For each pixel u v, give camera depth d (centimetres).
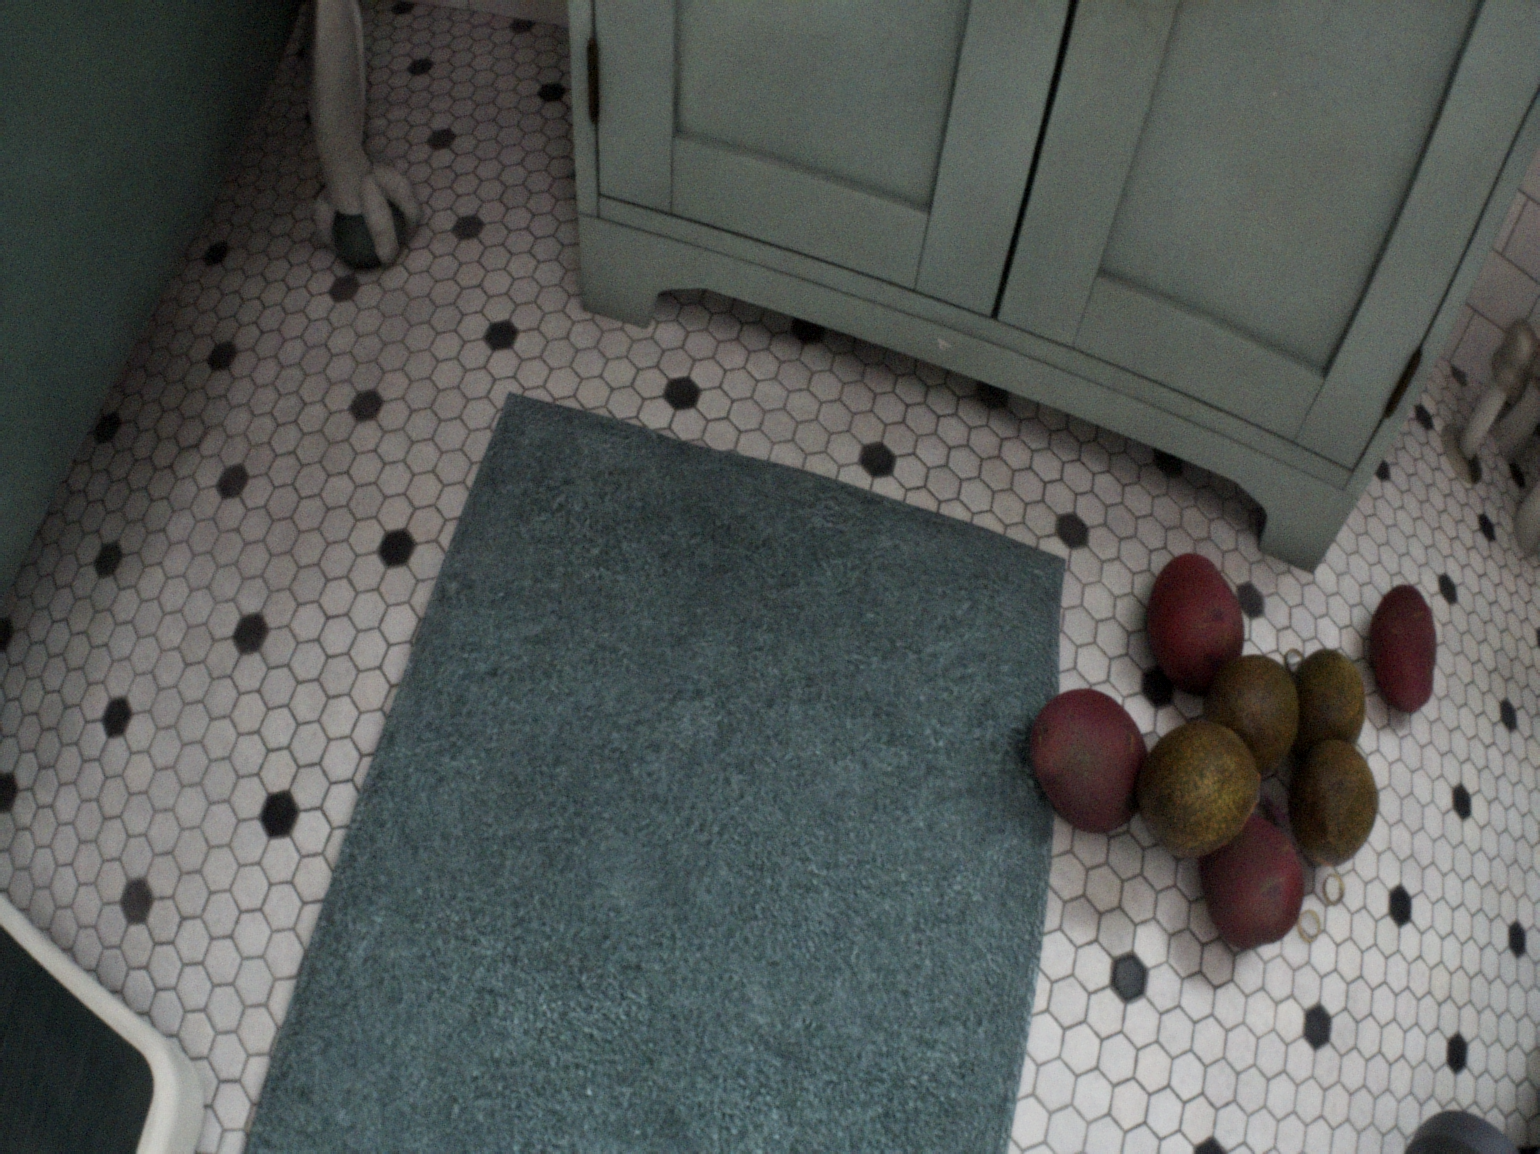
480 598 72.2
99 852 61.5
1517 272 82.2
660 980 61.0
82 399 50.3
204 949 59.5
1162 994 62.1
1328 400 66.7
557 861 64.1
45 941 51.8
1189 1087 59.0
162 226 54.0
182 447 78.3
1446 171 50.1
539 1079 57.5
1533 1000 60.1
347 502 76.6
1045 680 71.6
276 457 78.3
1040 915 63.5
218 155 59.3
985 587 74.9
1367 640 76.1
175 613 71.0
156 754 65.5
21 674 67.1
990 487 80.7
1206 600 68.7
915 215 69.9
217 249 89.7
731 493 77.6
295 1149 53.3
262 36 60.5
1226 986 62.3
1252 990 62.1
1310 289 62.2
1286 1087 58.6
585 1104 57.1
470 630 70.9
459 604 71.8
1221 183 60.0
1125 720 64.2
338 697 68.9
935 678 71.8
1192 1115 58.0
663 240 78.9
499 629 71.4
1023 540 78.5
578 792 66.4
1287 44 51.2
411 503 76.9
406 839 63.5
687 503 77.1
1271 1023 60.9
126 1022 50.3
